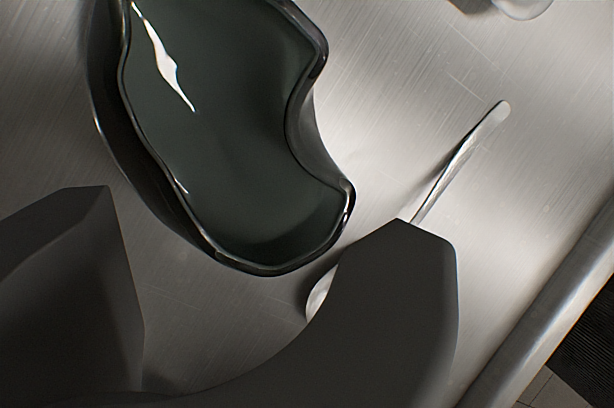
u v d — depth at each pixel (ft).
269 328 1.065
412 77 0.964
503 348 1.312
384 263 0.359
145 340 0.981
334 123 0.946
